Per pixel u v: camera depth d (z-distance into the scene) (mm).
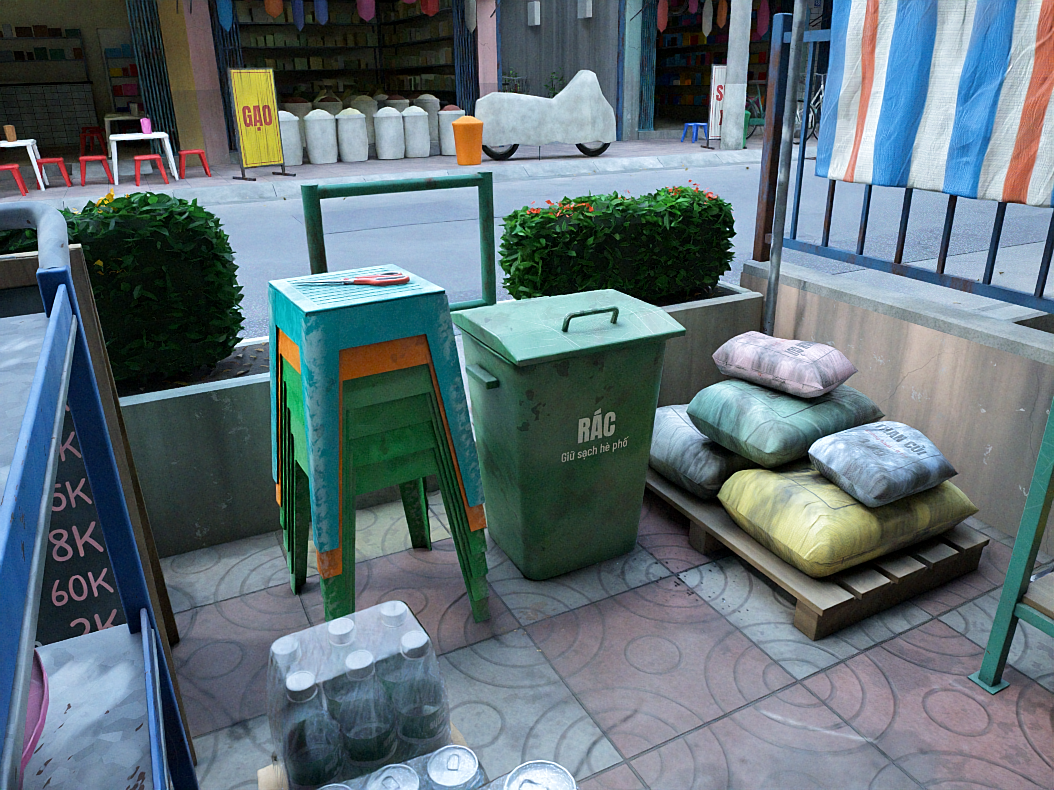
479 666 1535
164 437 1807
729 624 1641
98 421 705
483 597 1644
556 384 1587
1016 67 1591
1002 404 1890
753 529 1740
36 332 618
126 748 648
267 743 1357
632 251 2330
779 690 1459
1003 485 1926
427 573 1830
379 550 1922
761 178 2529
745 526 1773
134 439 1777
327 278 1500
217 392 1830
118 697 704
